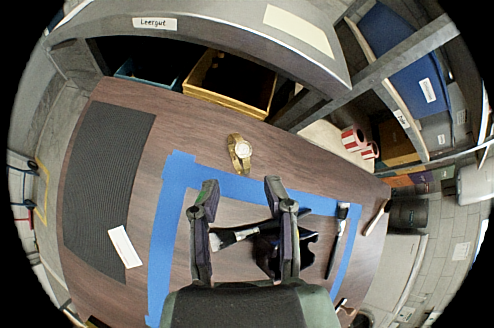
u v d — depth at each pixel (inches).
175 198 7.99
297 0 12.07
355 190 12.92
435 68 4.03
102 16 3.54
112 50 12.40
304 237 7.46
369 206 13.47
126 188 6.95
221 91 25.75
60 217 4.01
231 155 9.53
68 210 4.58
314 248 10.20
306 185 10.98
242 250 8.57
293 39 7.98
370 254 12.58
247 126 10.37
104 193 6.28
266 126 10.85
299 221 10.22
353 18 13.12
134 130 7.70
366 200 13.40
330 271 9.75
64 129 22.88
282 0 10.28
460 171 15.69
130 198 7.02
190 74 16.72
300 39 8.26
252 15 7.44
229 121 10.02
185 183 8.36
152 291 5.88
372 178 14.49
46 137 17.27
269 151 10.52
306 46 8.26
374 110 31.34
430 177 25.75
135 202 7.09
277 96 40.41
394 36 6.67
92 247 4.92
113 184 6.65
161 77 23.60
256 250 8.20
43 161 15.75
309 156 11.60
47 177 16.51
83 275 3.59
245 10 7.42
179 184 8.23
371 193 13.96
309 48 8.32
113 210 6.32
